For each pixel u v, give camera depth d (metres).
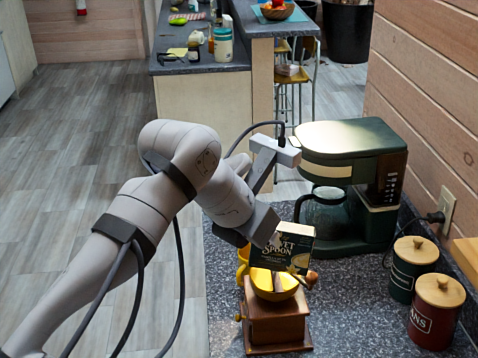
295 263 0.873
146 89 5.151
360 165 1.233
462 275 1.173
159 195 0.544
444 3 1.189
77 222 3.109
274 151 0.770
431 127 1.296
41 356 0.472
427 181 1.343
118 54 6.013
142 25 5.930
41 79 5.475
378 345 1.122
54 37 5.823
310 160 1.246
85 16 5.745
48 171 3.679
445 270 1.230
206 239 1.470
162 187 0.545
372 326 1.170
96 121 4.460
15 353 0.452
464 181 1.160
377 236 1.365
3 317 2.426
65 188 3.466
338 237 1.395
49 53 5.910
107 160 3.814
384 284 1.292
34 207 3.264
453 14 1.146
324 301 1.243
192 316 2.412
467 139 1.124
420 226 1.357
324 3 5.527
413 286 1.191
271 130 3.131
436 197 1.297
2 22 4.622
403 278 1.194
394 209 1.326
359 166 1.234
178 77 2.897
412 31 1.368
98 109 4.702
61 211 3.218
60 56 5.944
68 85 5.293
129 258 0.517
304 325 1.096
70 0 5.637
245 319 1.180
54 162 3.800
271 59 2.893
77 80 5.428
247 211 0.717
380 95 1.650
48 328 0.482
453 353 1.099
